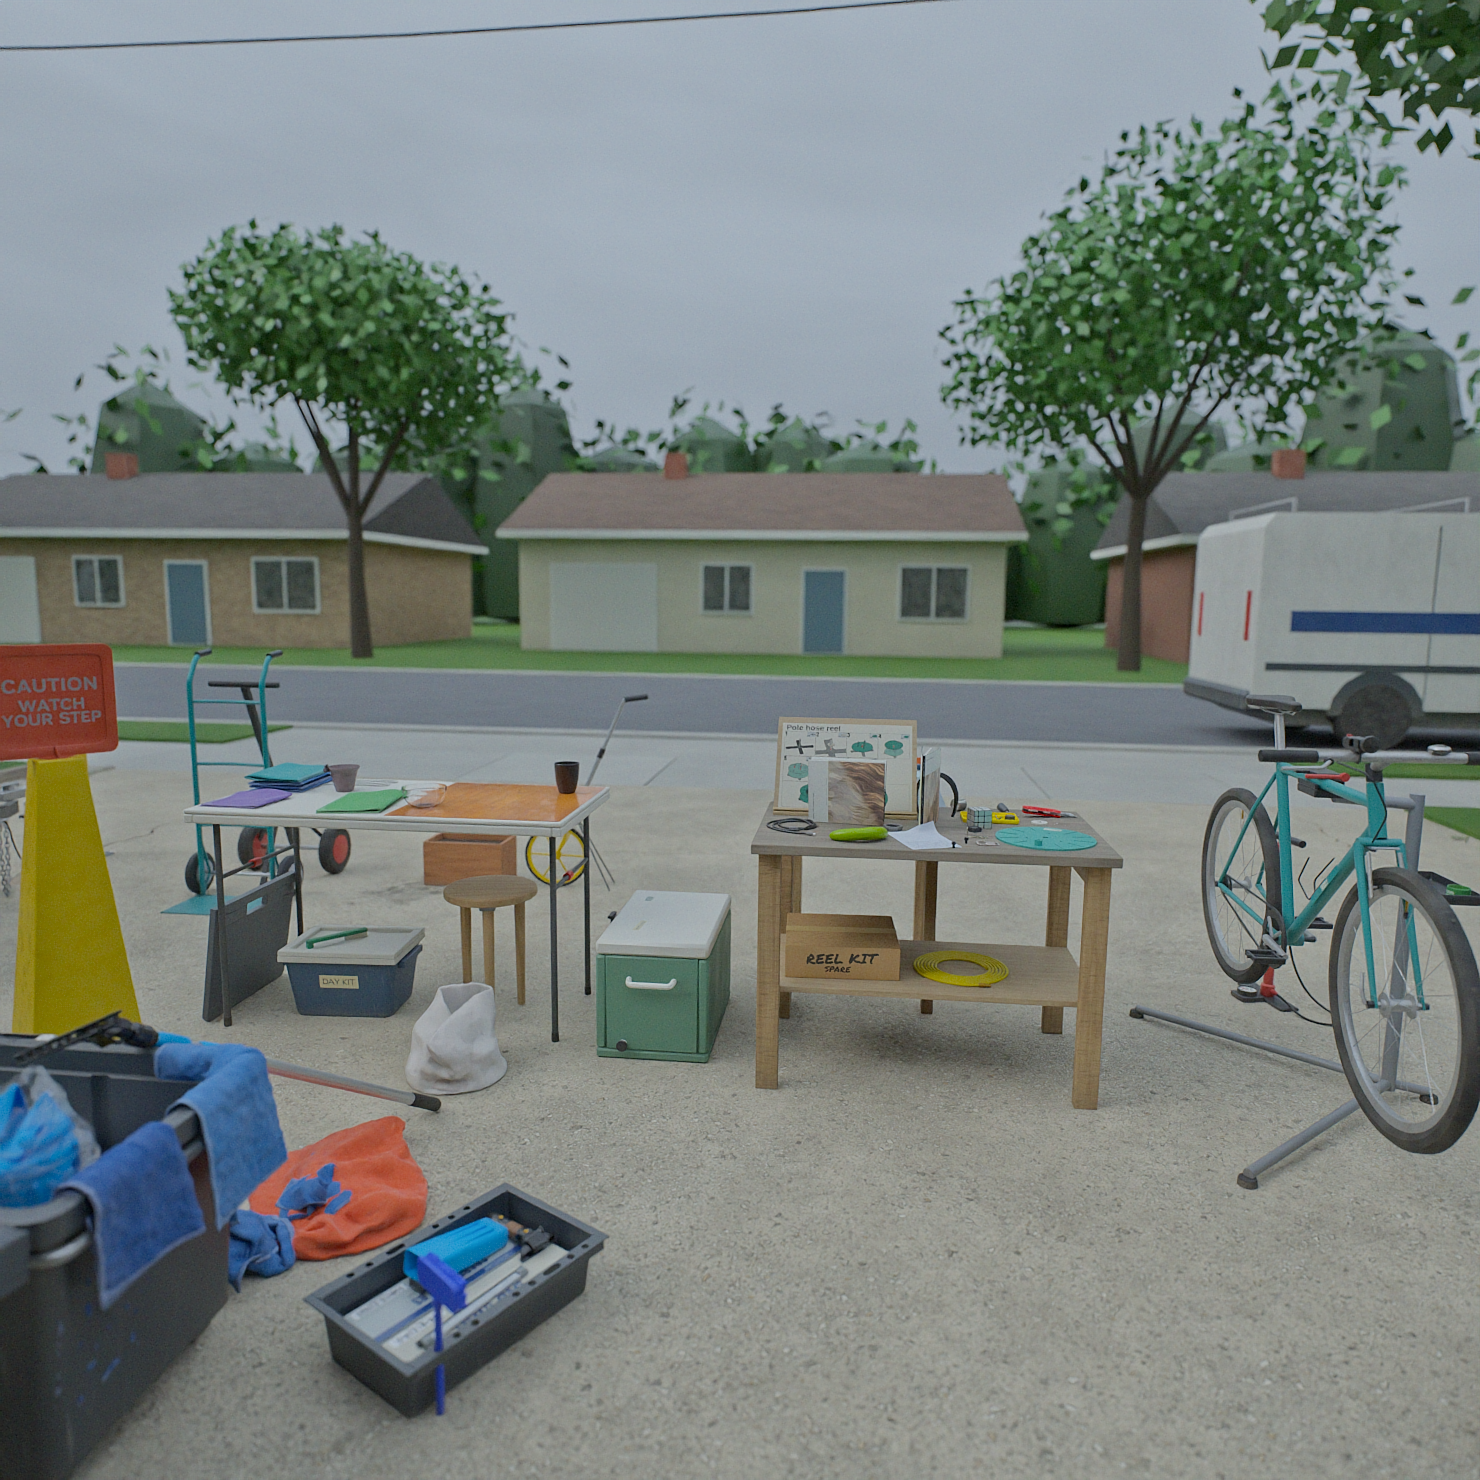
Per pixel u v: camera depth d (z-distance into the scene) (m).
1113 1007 3.634
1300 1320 2.058
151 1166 1.638
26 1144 1.557
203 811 3.221
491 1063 3.025
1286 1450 1.741
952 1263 2.221
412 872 5.280
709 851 5.791
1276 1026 3.488
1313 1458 1.726
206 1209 1.888
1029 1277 2.178
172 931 4.321
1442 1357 1.961
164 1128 1.697
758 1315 2.053
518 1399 1.831
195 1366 1.900
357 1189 2.374
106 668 2.389
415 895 4.878
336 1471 1.677
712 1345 1.969
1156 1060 3.218
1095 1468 1.700
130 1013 2.409
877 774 3.065
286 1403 1.816
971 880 5.258
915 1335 2.002
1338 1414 1.820
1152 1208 2.432
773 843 2.872
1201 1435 1.770
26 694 2.285
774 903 2.921
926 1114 2.863
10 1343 1.541
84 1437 1.616
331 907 4.677
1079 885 5.190
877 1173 2.566
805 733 3.358
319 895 4.860
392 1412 1.799
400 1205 2.308
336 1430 1.759
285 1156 2.019
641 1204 2.423
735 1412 1.808
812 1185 2.510
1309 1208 2.439
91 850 2.350
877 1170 2.579
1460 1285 2.169
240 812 3.208
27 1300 1.525
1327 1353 1.968
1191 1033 3.422
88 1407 1.619
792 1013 3.547
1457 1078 2.173
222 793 7.279
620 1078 3.054
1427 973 4.008
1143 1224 2.369
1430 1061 3.234
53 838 2.298
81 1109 2.006
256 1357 1.924
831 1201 2.444
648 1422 1.784
